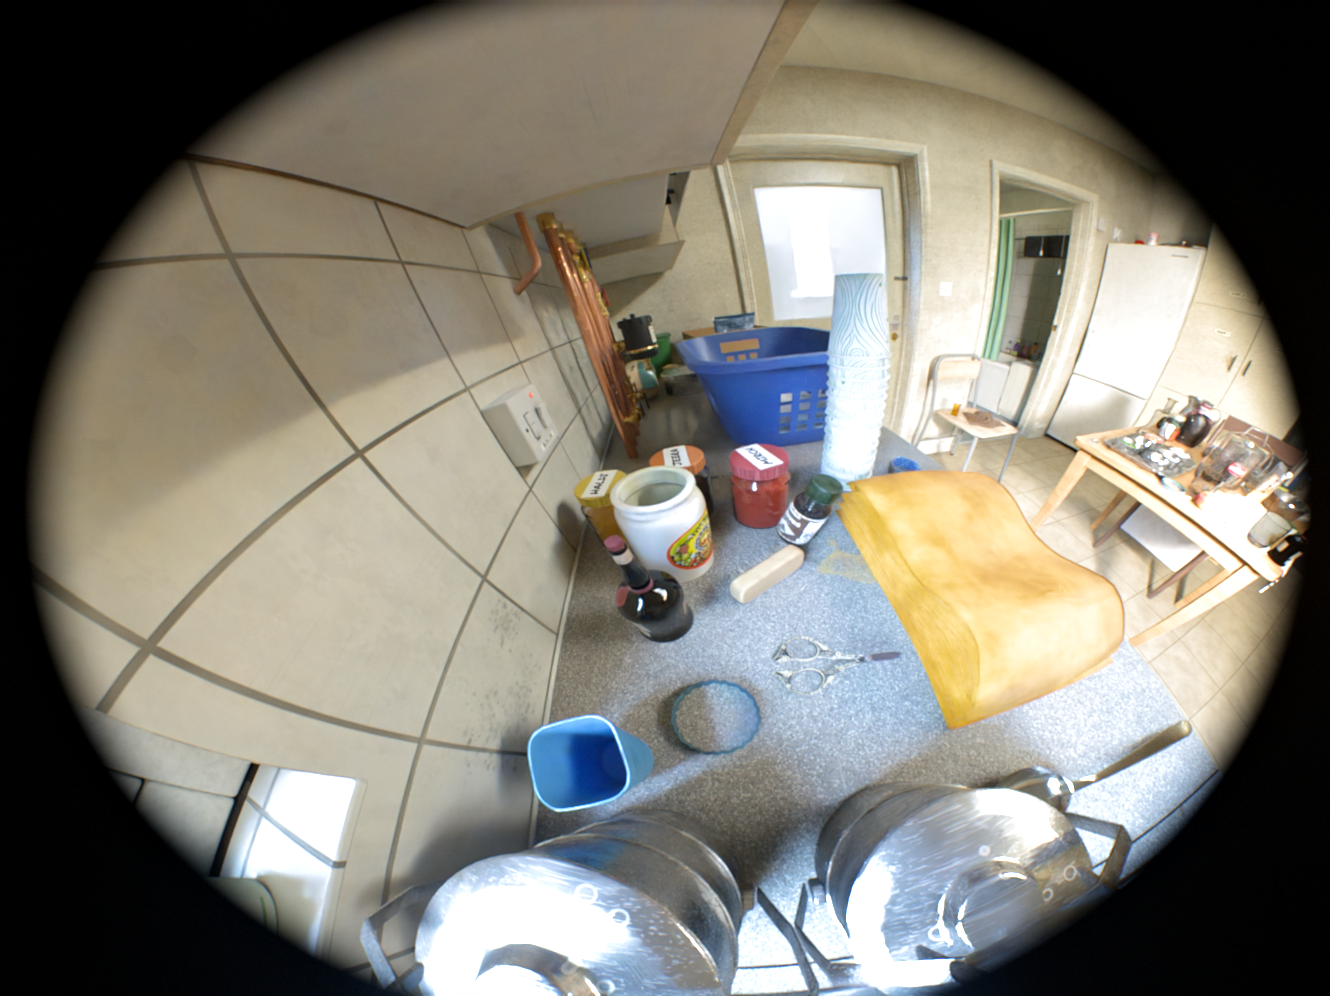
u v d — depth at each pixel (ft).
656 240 1.878
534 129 0.344
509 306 1.150
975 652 0.505
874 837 0.255
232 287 0.183
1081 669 0.409
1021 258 4.638
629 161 0.595
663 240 1.880
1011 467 4.875
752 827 0.463
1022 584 0.592
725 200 2.761
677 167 0.679
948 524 0.840
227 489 0.227
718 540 1.332
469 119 0.249
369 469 0.490
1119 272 1.943
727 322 3.290
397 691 0.413
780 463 1.109
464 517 0.762
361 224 0.380
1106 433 1.857
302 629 0.295
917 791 0.331
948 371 4.274
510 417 0.926
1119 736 0.268
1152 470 1.239
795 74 1.274
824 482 0.992
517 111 0.268
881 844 0.225
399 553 0.531
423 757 0.387
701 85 0.265
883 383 1.018
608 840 0.298
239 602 0.218
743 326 3.325
